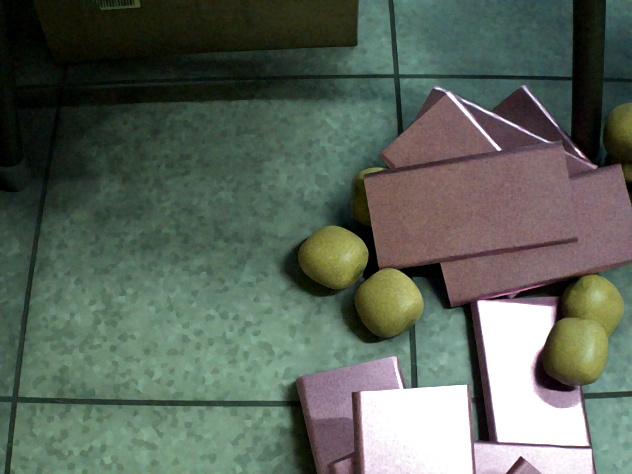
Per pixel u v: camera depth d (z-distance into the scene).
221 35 0.801
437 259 0.681
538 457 0.611
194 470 0.645
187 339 0.692
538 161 0.655
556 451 0.613
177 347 0.690
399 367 0.659
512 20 0.835
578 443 0.630
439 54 0.816
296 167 0.762
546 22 0.834
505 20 0.835
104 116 0.792
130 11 0.765
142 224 0.740
